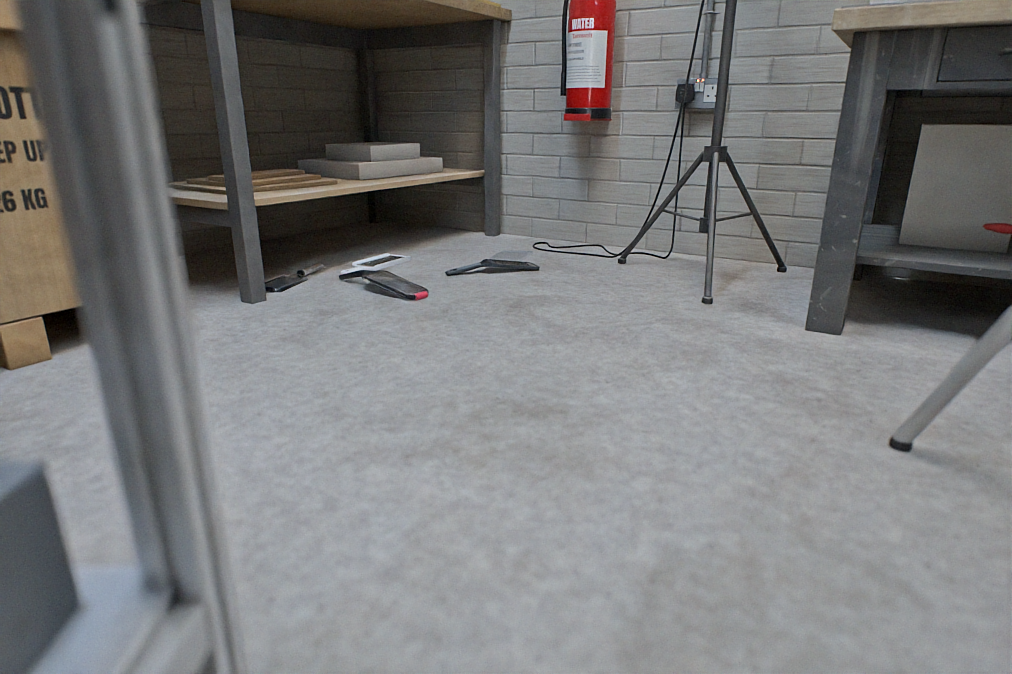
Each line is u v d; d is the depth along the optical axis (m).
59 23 0.308
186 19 1.890
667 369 1.165
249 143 2.220
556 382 1.106
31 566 0.347
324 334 1.343
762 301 1.597
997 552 0.678
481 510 0.747
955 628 0.577
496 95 2.277
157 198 0.354
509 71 2.292
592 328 1.388
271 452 0.873
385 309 1.517
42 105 0.313
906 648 0.555
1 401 1.024
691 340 1.316
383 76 2.585
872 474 0.826
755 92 1.899
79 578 0.416
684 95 1.753
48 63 0.307
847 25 1.162
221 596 0.440
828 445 0.898
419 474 0.821
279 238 2.382
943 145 1.378
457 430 0.936
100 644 0.365
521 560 0.663
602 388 1.083
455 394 1.057
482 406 1.014
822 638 0.566
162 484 0.384
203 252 2.135
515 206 2.432
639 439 0.912
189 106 2.016
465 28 2.258
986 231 1.380
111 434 0.372
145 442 0.382
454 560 0.663
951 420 0.974
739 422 0.964
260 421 0.961
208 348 1.260
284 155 2.352
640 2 1.997
